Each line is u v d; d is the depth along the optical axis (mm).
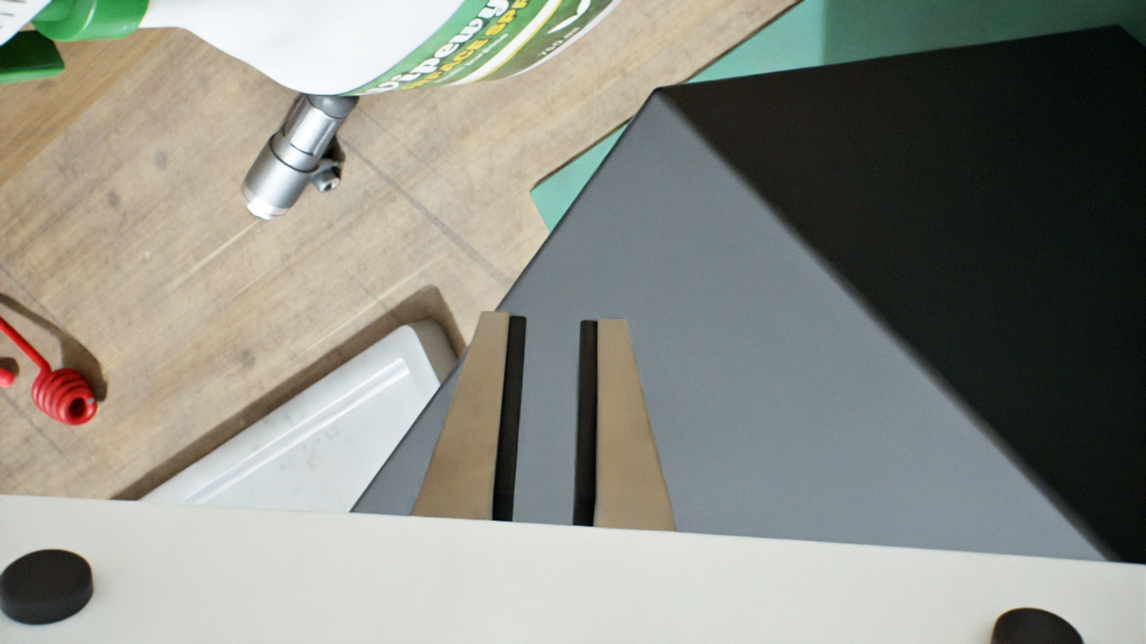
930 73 428
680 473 352
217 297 824
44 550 121
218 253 818
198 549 124
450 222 733
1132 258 411
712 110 345
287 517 128
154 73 821
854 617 123
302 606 120
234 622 119
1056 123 452
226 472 812
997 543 314
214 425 841
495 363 188
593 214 353
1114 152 460
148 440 871
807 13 615
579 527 129
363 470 782
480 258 727
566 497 370
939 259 352
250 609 120
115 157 847
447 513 162
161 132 826
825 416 330
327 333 786
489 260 724
